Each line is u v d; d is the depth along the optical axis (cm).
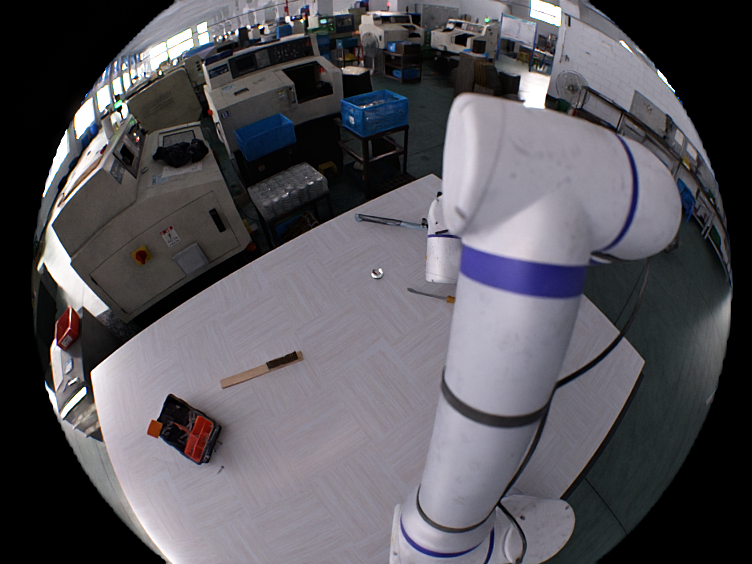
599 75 341.2
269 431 71.4
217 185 110.8
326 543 53.5
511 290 19.8
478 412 23.2
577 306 20.3
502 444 23.4
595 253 25.0
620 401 70.6
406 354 85.0
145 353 82.9
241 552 48.2
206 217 117.6
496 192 17.4
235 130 183.4
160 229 104.3
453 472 26.6
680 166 255.8
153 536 40.4
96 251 83.9
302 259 106.5
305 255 107.6
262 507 58.3
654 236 17.2
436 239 74.6
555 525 32.8
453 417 25.8
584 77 376.3
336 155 283.2
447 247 73.5
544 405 23.2
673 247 209.3
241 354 84.7
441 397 28.7
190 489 58.0
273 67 201.7
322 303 95.5
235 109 180.5
